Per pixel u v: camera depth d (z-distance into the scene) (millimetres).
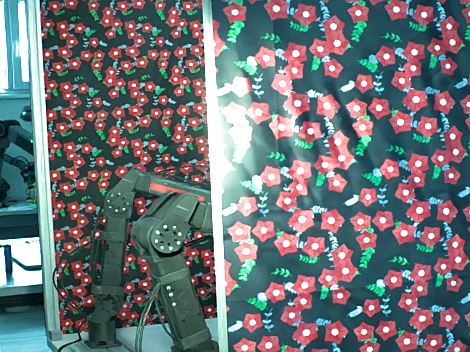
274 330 1263
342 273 1297
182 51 2535
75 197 2455
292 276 1269
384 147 1303
